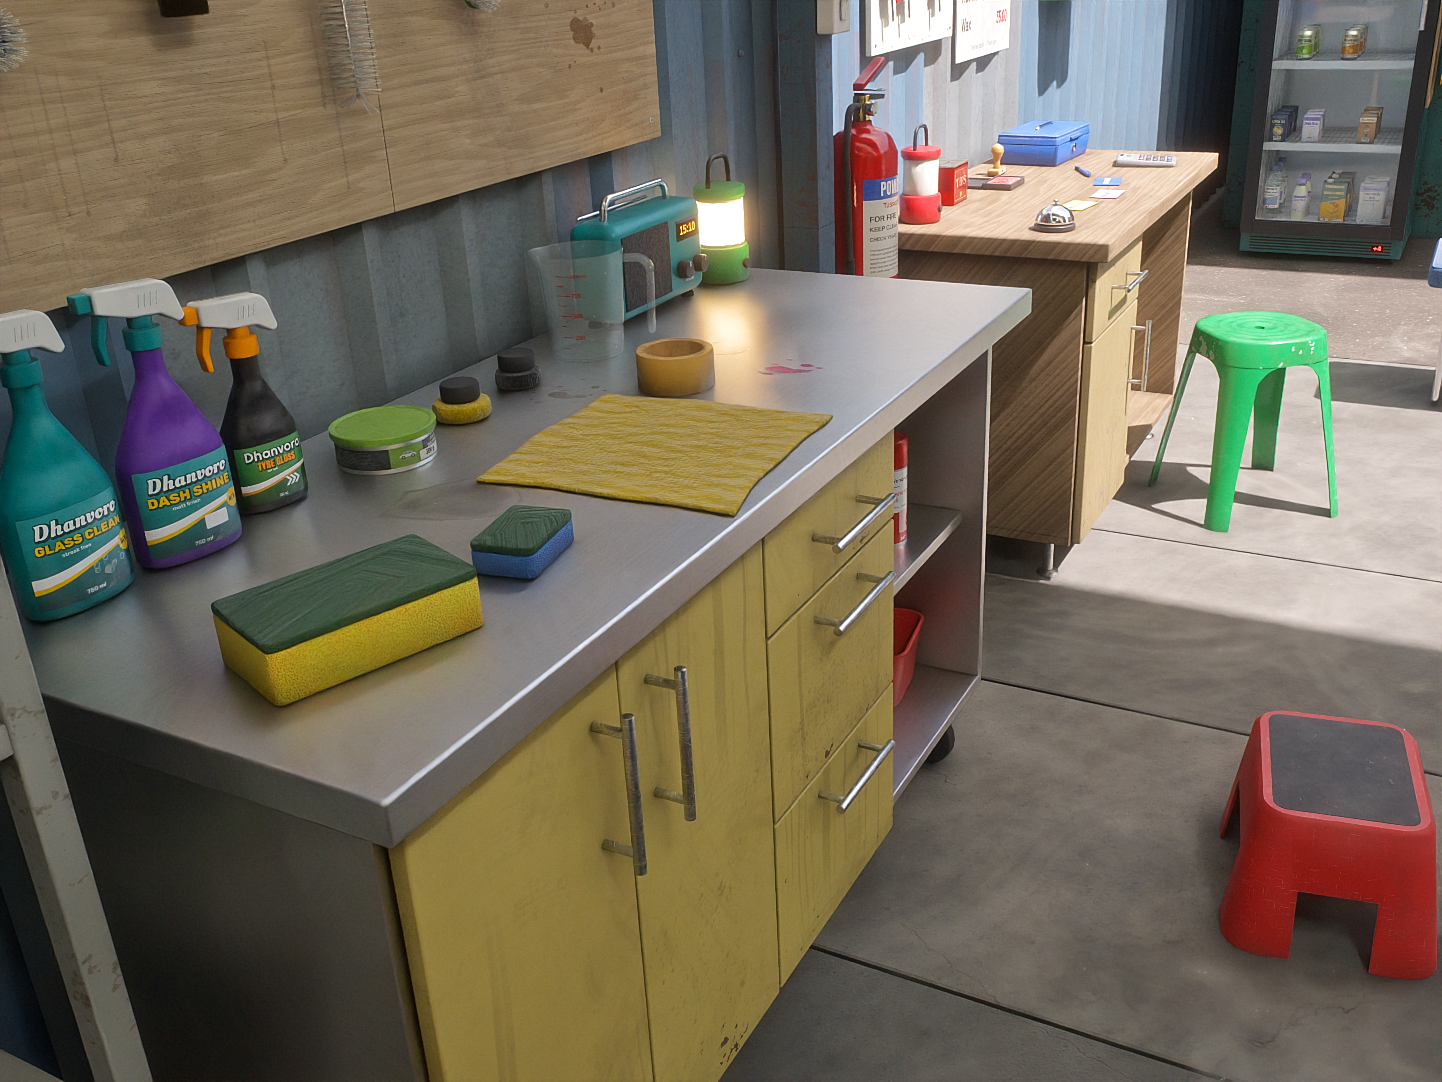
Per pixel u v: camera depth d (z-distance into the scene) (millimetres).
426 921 1044
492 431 1625
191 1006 1233
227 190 1470
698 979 1498
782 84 2533
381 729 1019
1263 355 3158
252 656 1060
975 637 2352
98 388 1405
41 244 1289
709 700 1414
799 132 2553
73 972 1007
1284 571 3071
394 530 1364
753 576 1461
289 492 1436
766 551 1481
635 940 1352
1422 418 3919
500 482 1464
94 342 1220
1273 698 2585
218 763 1008
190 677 1107
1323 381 3213
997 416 2972
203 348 1343
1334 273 5473
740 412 1629
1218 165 6885
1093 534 3303
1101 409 2985
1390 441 3767
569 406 1697
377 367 1748
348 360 1727
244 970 1164
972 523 2270
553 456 1524
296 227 1564
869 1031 1860
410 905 1031
